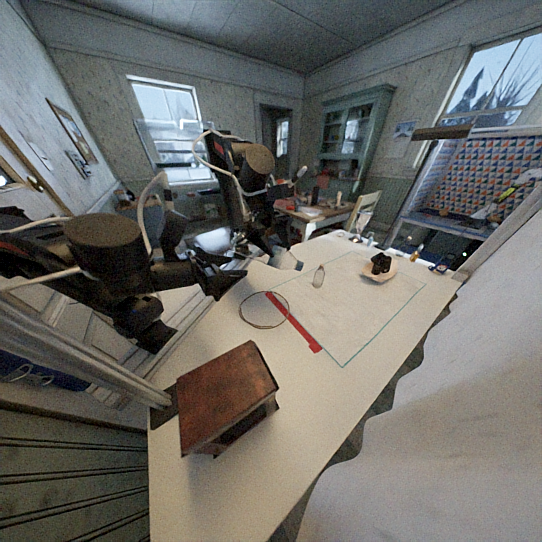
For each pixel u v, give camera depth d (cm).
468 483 8.1
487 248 55.8
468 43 166.2
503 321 18.2
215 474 24.8
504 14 146.9
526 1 137.4
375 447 23.0
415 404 19.3
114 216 18.2
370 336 43.5
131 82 215.0
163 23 192.3
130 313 29.0
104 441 46.4
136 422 60.3
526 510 5.5
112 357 67.6
